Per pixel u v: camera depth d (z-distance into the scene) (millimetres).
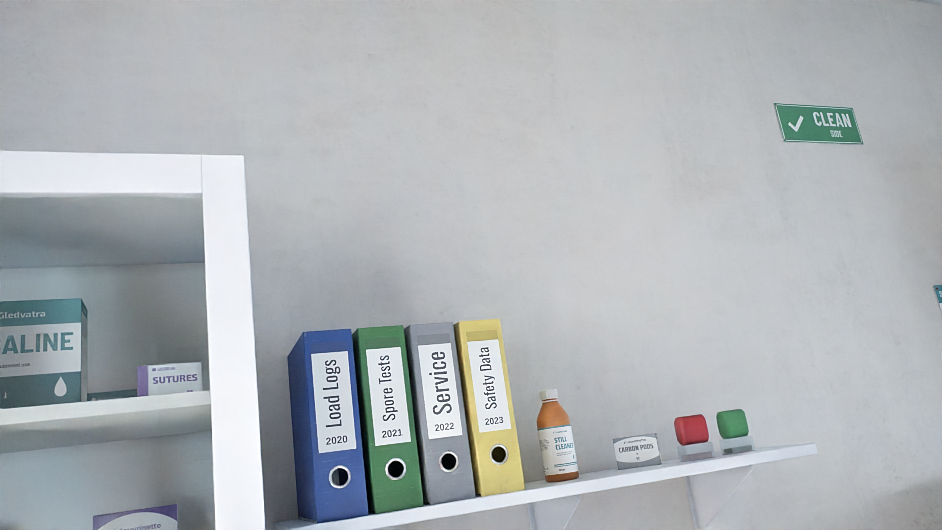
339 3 1630
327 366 1135
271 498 1279
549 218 1651
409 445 1143
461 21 1731
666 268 1722
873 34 2261
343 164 1517
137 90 1414
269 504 1276
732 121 1940
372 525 1074
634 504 1513
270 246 1412
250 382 894
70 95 1367
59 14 1406
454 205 1578
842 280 1905
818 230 1930
